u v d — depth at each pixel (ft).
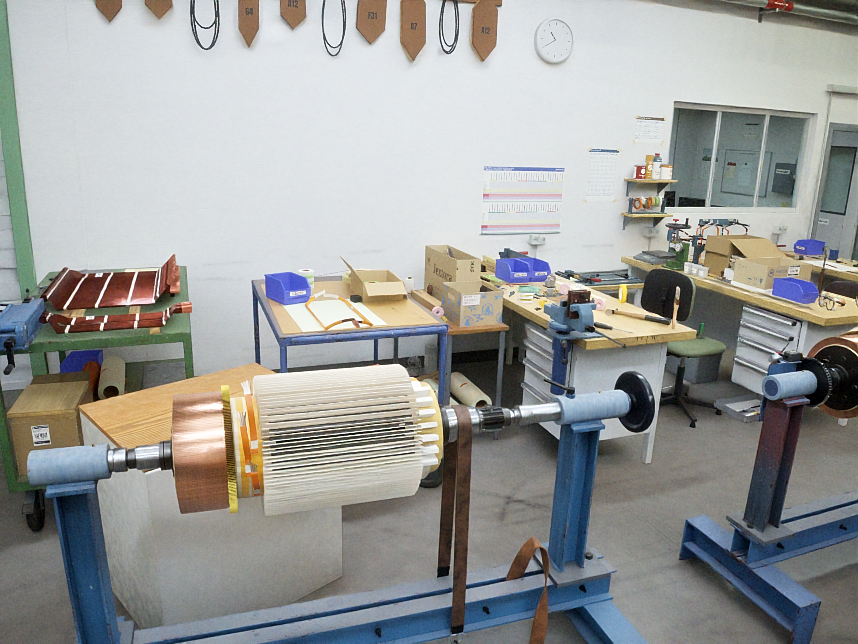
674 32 17.086
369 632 6.729
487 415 6.549
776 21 18.154
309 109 14.401
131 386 12.845
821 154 20.033
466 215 16.408
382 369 6.139
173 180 13.810
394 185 15.551
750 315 14.160
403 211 15.803
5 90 12.109
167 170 13.715
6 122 12.259
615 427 11.835
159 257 14.128
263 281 12.781
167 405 8.025
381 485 5.808
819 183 20.391
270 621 6.531
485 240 16.779
